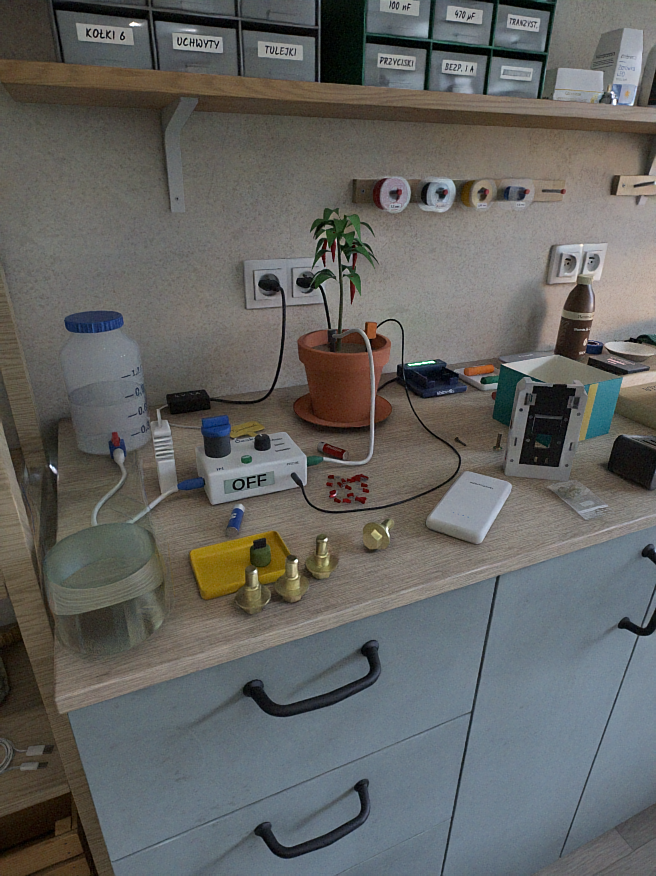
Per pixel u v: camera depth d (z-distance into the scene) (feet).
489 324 3.980
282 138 2.913
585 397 2.287
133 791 1.720
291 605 1.743
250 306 3.185
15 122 2.446
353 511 2.222
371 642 1.872
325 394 2.876
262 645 1.646
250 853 2.118
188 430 2.911
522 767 2.766
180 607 1.730
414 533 2.098
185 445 2.751
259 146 2.884
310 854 2.297
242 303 3.192
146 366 3.120
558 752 2.865
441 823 2.669
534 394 2.336
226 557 1.946
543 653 2.382
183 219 2.883
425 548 2.015
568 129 3.540
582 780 3.153
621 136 3.766
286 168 2.983
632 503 2.305
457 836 2.795
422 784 2.431
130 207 2.762
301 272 3.201
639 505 2.291
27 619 2.097
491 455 2.686
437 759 2.393
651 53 3.202
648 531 2.313
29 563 2.008
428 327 3.779
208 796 1.876
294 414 3.117
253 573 1.653
